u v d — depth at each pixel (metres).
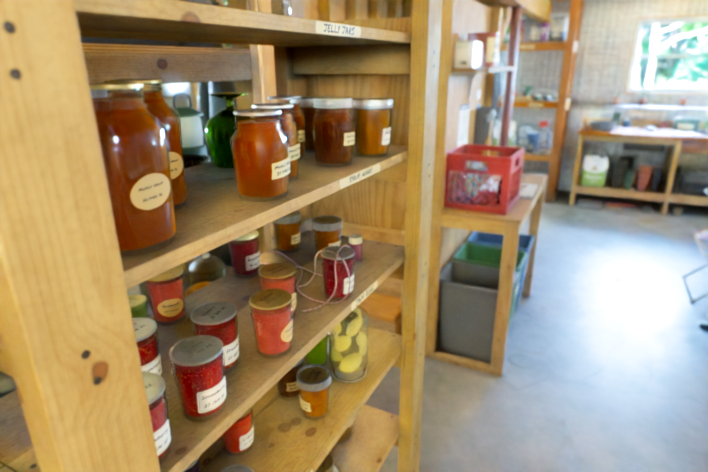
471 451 2.071
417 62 1.034
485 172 2.321
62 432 0.390
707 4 5.162
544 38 5.272
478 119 3.013
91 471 0.421
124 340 0.431
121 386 0.436
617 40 5.626
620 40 5.613
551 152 5.546
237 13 0.552
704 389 2.449
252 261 1.062
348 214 1.339
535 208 3.221
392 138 1.210
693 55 5.407
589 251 4.252
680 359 2.698
